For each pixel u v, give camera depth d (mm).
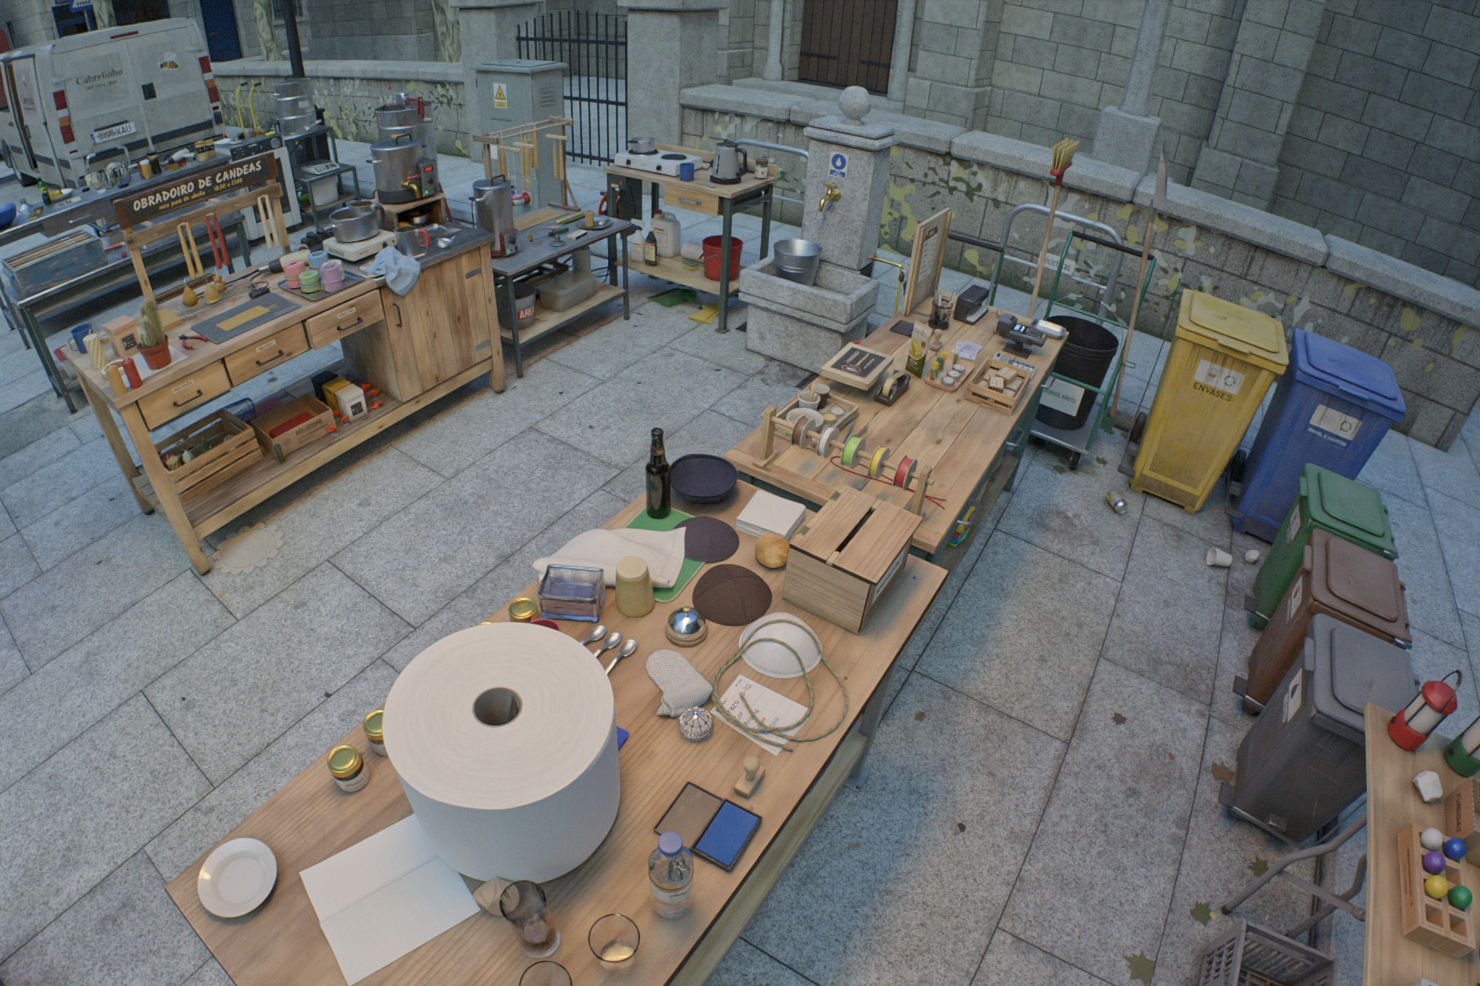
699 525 1704
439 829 979
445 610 2634
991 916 1838
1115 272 3987
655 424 3637
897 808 2108
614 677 1409
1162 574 2945
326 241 3053
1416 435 3856
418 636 2529
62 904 1605
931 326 2798
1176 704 2408
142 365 2288
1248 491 3066
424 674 1081
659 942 1018
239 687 2280
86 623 2418
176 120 6986
